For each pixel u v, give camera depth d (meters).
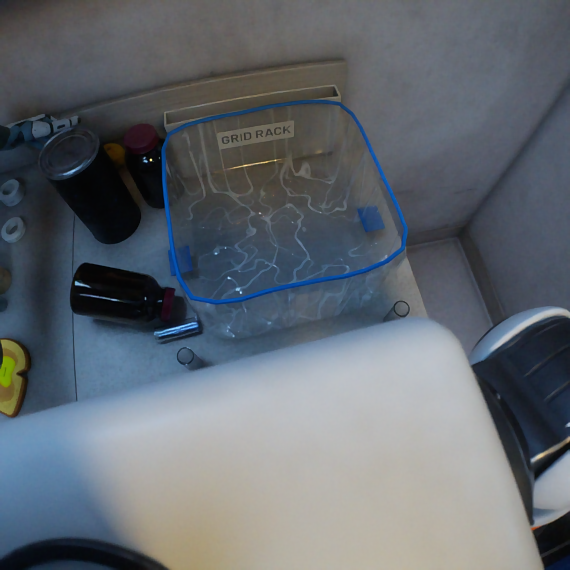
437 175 1.210
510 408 0.154
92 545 0.086
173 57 0.634
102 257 0.654
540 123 1.028
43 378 0.572
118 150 0.690
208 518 0.093
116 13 0.522
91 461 0.097
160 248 0.661
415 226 1.531
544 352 0.169
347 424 0.104
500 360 0.181
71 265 0.648
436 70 0.789
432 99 0.877
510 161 1.206
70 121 0.557
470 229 1.597
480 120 0.980
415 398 0.107
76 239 0.667
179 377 0.116
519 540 0.092
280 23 0.620
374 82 0.798
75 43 0.546
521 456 0.131
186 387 0.110
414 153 1.076
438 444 0.102
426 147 1.059
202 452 0.100
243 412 0.104
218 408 0.105
